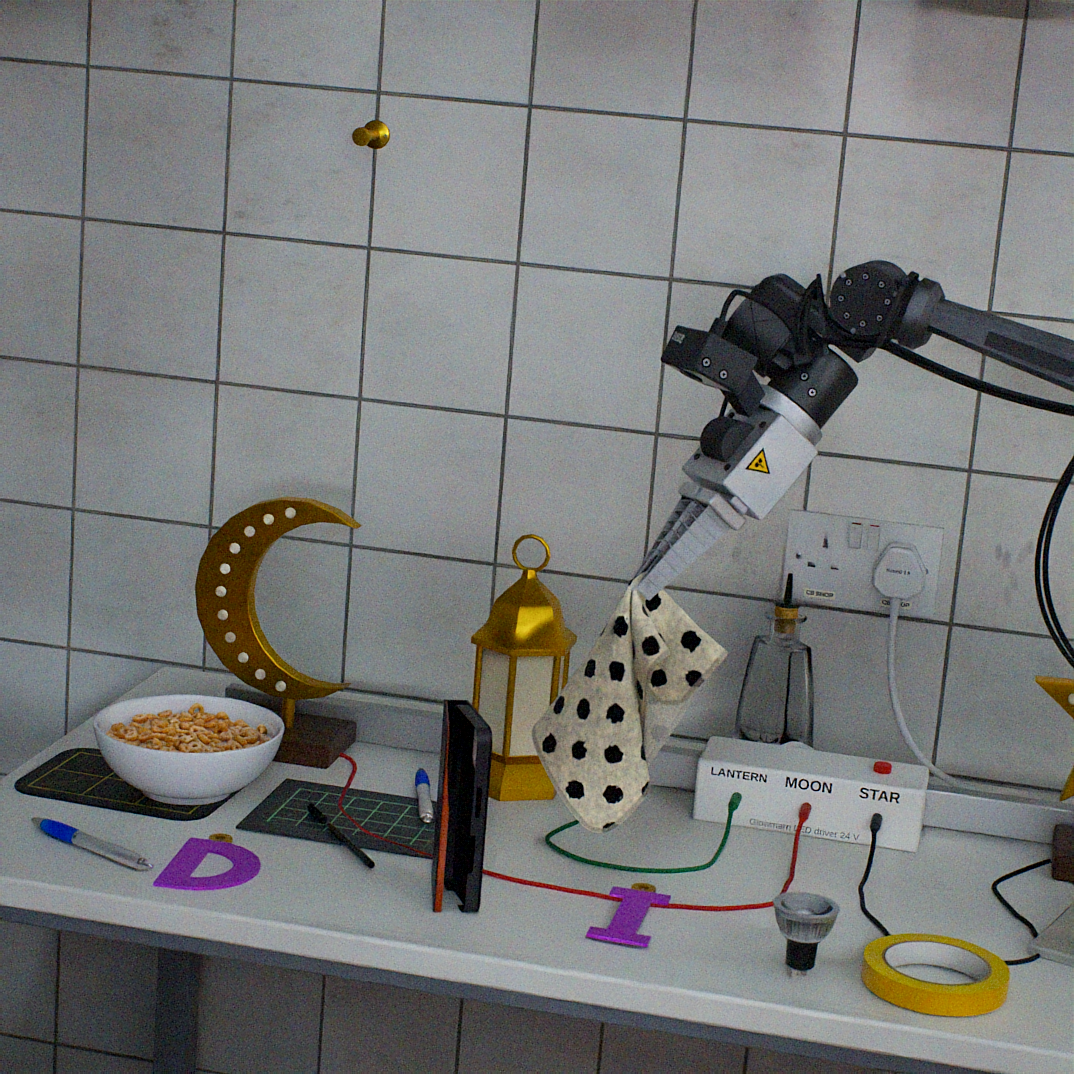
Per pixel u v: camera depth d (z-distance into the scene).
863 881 1.925
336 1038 2.438
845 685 2.236
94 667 2.411
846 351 1.814
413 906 1.808
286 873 1.854
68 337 2.341
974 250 2.124
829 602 2.215
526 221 2.211
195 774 1.934
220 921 1.766
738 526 1.809
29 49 2.286
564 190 2.197
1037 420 2.143
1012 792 2.158
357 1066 2.440
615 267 2.201
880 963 1.720
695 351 1.778
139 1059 2.496
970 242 2.123
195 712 2.065
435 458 2.281
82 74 2.280
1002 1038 1.655
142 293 2.313
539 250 2.214
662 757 2.125
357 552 2.320
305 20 2.219
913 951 1.767
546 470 2.258
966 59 2.091
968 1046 1.654
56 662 2.420
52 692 2.428
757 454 1.792
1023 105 2.088
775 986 1.713
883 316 1.787
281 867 1.866
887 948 1.749
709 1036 1.737
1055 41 2.070
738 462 1.791
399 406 2.278
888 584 2.173
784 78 2.130
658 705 1.849
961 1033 1.658
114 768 1.963
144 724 2.040
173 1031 2.392
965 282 2.132
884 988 1.699
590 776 1.820
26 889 1.798
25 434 2.374
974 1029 1.667
